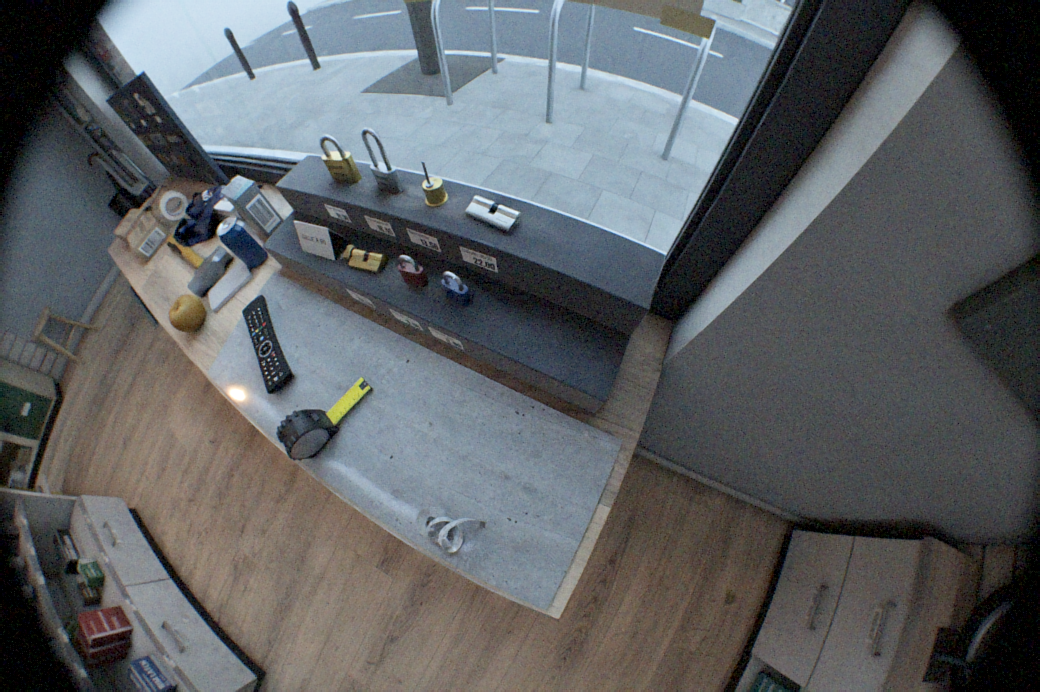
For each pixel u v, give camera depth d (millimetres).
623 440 428
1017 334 79
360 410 443
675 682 740
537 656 803
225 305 525
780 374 334
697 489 987
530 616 855
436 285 438
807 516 807
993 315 90
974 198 72
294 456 373
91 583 439
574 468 413
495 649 813
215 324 509
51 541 442
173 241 580
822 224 166
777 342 294
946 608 264
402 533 383
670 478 1005
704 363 406
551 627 840
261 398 449
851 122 126
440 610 861
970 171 65
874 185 119
